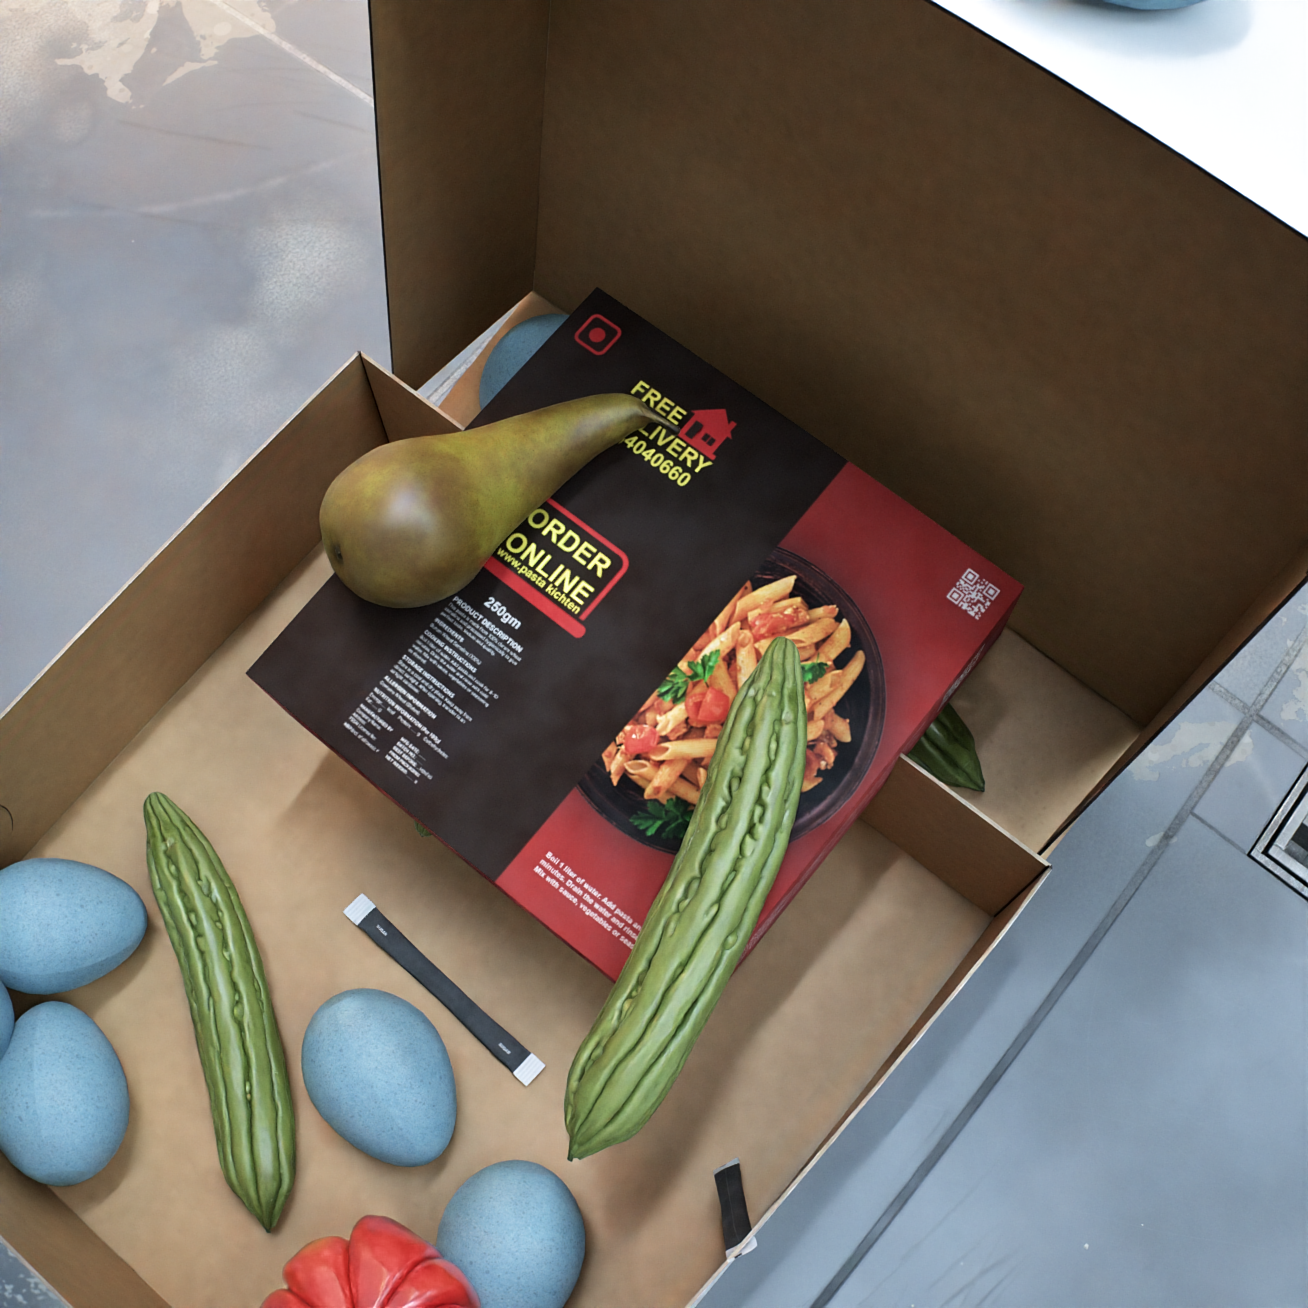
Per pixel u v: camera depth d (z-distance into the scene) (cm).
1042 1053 66.8
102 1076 61.4
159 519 75.3
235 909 65.9
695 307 69.7
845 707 58.5
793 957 68.0
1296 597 74.7
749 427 62.0
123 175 82.8
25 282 80.2
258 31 86.6
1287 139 36.4
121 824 69.6
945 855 66.3
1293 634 74.0
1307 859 81.0
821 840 57.1
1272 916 69.0
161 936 67.9
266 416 77.4
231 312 79.6
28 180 82.7
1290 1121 65.7
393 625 60.1
